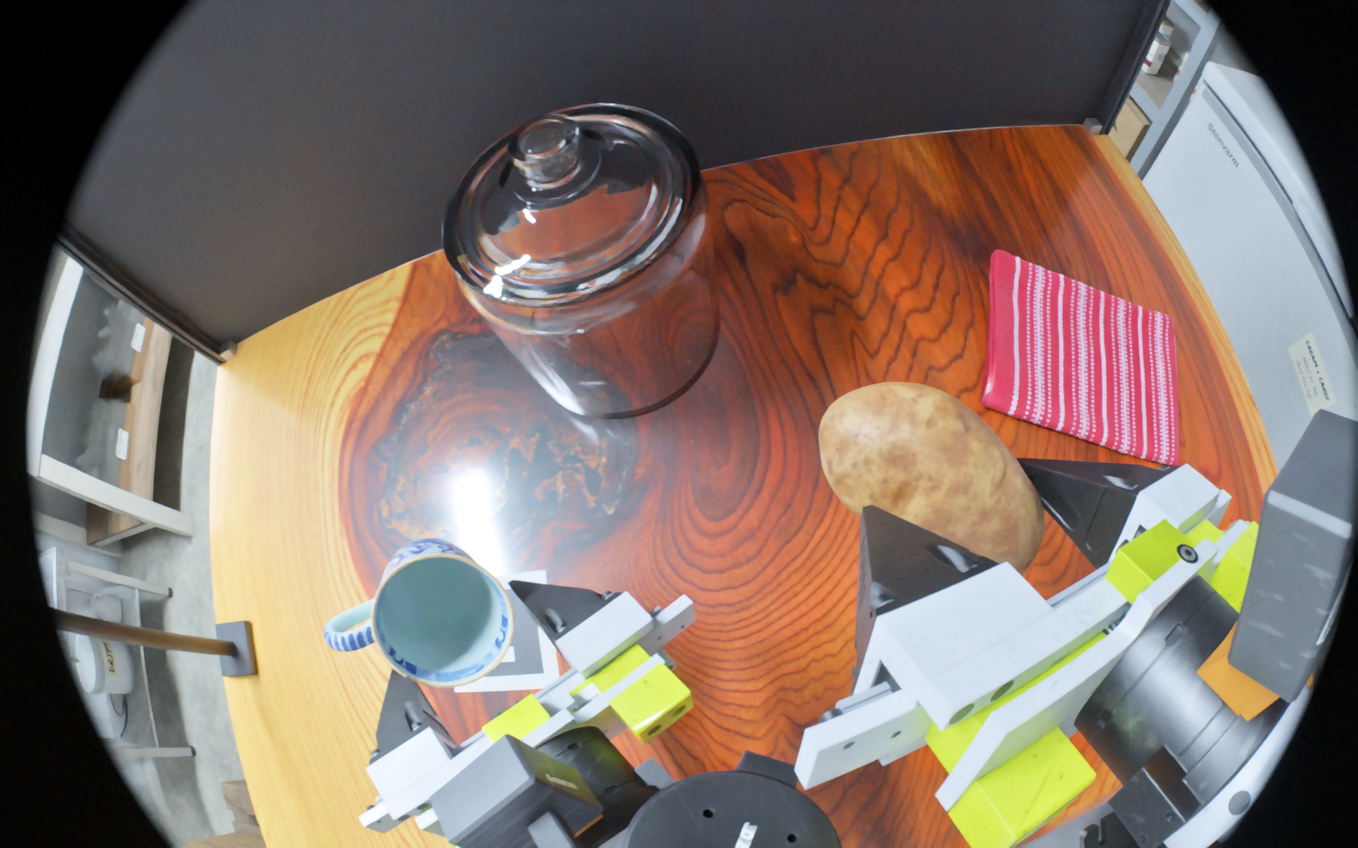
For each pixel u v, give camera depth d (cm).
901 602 13.6
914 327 52.2
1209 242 91.1
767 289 54.6
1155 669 10.5
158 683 130.2
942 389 50.1
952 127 59.0
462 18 35.2
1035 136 58.9
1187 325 49.6
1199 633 10.1
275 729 45.0
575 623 27.8
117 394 144.2
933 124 58.3
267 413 56.5
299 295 57.8
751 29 43.3
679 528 48.6
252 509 52.9
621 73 45.3
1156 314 48.1
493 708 45.0
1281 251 68.3
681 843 13.5
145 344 146.5
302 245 51.2
